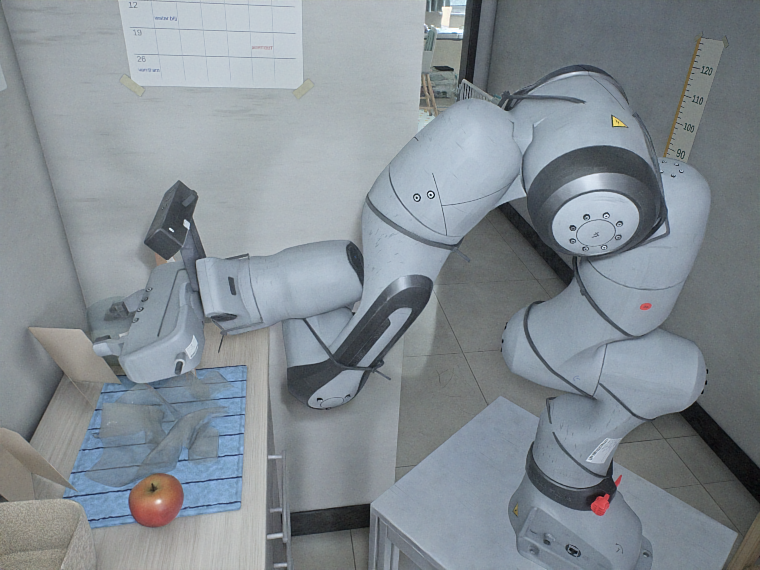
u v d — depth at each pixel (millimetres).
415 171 526
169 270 727
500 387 2289
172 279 706
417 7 998
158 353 588
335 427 1484
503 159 499
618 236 456
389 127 1100
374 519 938
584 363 695
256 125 1056
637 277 563
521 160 516
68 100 982
